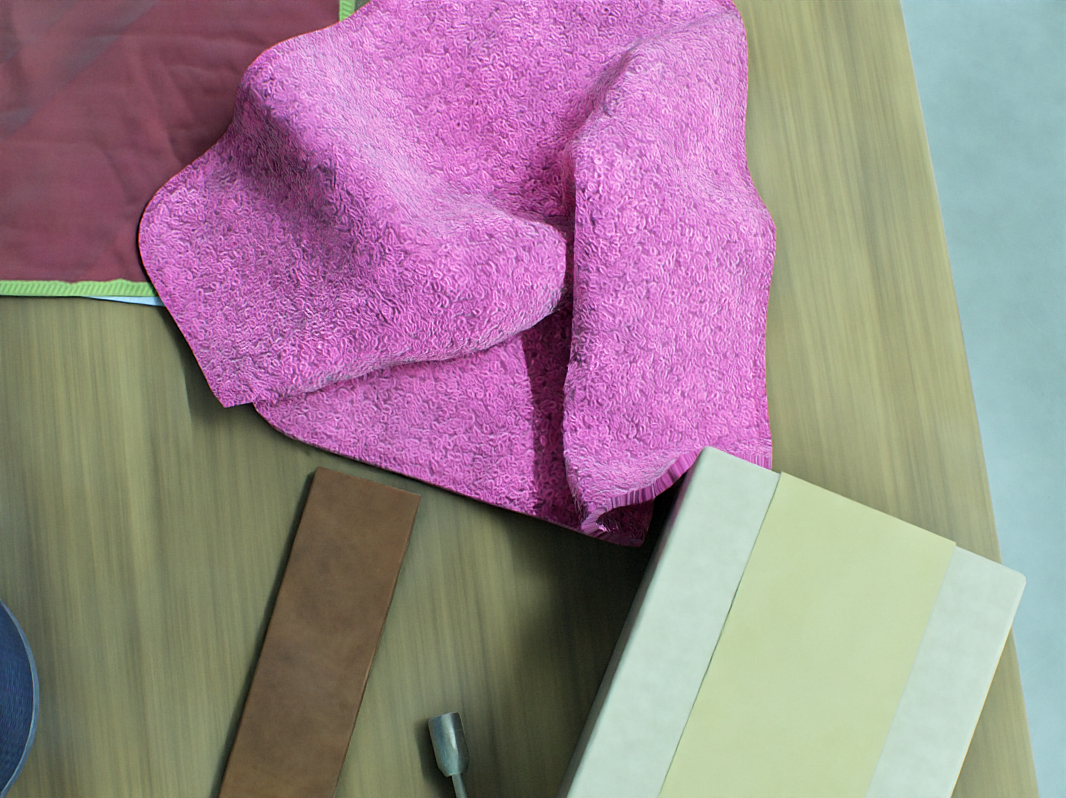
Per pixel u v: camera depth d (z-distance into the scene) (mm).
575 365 532
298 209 539
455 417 547
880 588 490
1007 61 1551
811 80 577
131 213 556
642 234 530
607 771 478
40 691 530
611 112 537
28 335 550
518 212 555
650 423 536
